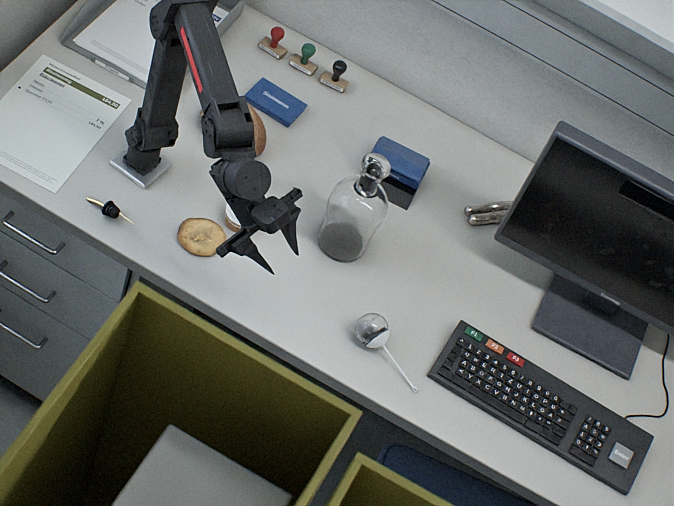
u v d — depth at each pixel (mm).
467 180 2667
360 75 2791
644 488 2276
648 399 2412
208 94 2052
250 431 408
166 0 2117
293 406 389
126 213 2397
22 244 2532
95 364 382
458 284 2482
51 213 2360
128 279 2570
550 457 2273
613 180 2237
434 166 2670
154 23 2183
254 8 2851
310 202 2524
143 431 439
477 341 2372
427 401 2290
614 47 2471
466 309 2447
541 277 2546
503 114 2714
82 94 2558
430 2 2582
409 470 2515
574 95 2597
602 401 2383
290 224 2113
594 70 2496
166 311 389
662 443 2352
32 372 2822
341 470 3019
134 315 398
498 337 2422
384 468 369
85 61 2620
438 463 2556
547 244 2400
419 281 2463
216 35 2104
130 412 435
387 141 2605
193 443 372
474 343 2369
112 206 2361
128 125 2537
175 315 388
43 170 2412
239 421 408
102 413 434
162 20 2146
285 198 2119
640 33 2197
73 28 2652
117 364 415
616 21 2441
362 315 2378
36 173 2403
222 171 2025
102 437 455
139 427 438
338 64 2700
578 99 2598
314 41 2826
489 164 2714
